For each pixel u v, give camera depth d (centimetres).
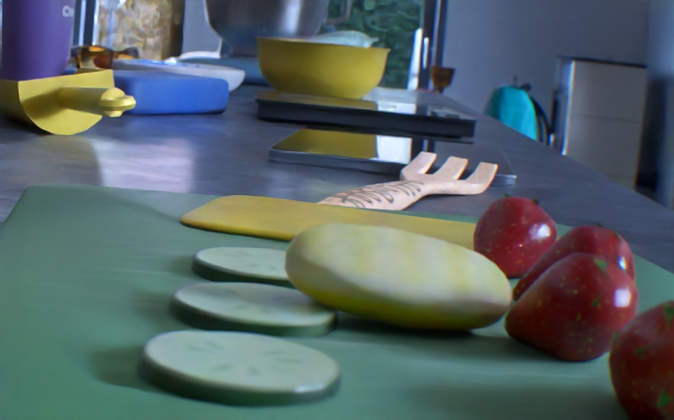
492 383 26.0
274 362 25.2
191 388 23.7
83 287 33.0
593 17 749.9
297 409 23.5
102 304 31.2
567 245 32.9
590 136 692.6
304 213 47.2
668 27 694.5
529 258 37.5
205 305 29.8
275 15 183.4
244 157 84.3
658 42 715.7
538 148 113.6
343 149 86.2
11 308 30.1
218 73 140.3
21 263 35.5
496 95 433.2
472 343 29.5
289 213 46.9
